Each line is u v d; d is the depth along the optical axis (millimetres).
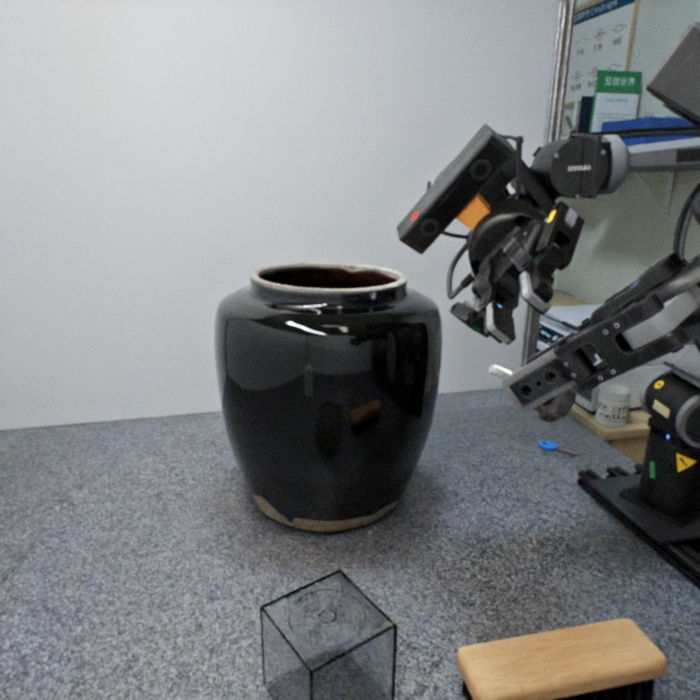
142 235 883
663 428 666
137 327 921
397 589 582
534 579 599
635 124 1567
